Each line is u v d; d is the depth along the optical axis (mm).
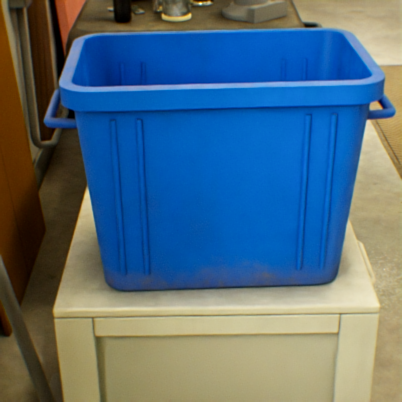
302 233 1023
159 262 1041
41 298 1901
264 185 987
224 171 975
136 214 1001
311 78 1145
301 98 916
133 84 1138
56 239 2150
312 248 1039
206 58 1128
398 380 1622
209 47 1122
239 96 912
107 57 1121
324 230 1022
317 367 1101
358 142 971
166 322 1043
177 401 1128
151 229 1014
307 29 1120
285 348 1085
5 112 1877
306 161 969
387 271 1987
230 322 1043
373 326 1048
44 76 2402
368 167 2531
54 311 1035
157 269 1046
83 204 1294
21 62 2243
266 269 1054
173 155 961
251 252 1038
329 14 4248
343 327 1048
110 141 947
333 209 1010
